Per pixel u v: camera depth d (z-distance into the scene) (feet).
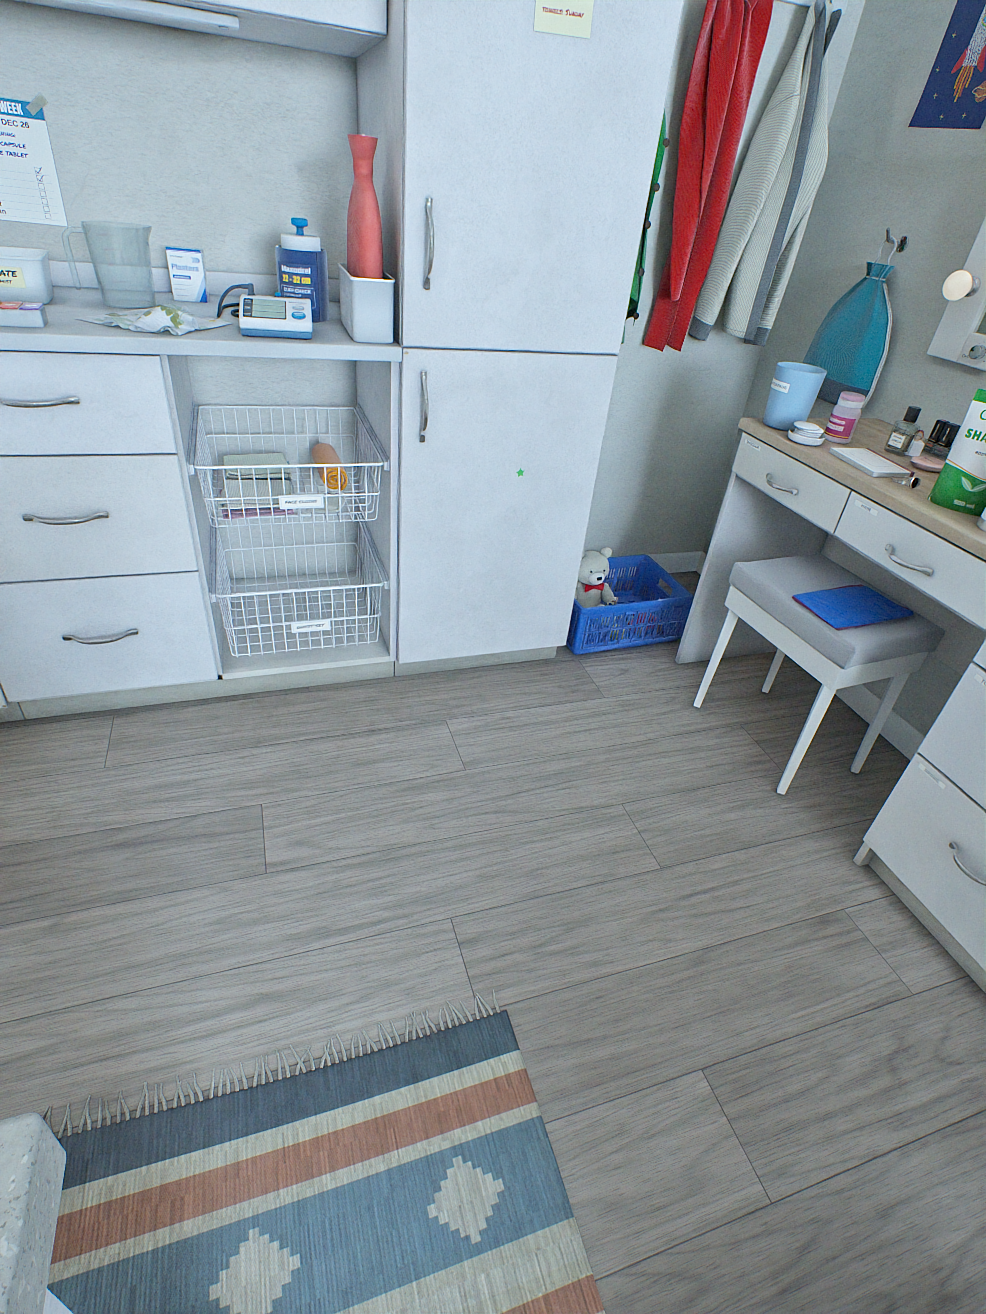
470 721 5.971
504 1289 2.918
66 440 4.262
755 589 5.436
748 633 7.108
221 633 6.030
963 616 4.077
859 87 5.915
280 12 3.797
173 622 5.187
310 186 5.282
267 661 5.858
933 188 5.396
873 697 6.440
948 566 4.059
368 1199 3.127
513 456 5.288
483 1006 3.923
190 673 5.485
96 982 3.821
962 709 4.073
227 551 6.747
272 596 6.728
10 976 3.802
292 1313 2.794
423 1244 3.014
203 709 5.762
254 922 4.213
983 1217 3.315
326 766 5.358
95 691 5.312
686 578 8.662
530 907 4.492
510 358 4.845
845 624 4.865
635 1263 3.043
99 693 5.532
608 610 6.753
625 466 7.668
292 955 4.062
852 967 4.360
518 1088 3.572
